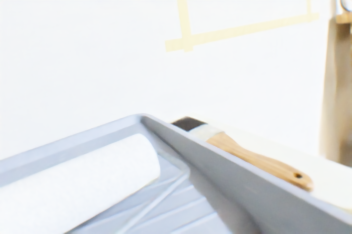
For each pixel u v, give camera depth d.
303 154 0.276
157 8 0.436
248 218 0.171
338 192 0.213
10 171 0.242
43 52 0.341
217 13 0.515
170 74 0.461
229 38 0.540
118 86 0.406
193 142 0.226
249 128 0.601
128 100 0.418
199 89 0.503
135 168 0.183
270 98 0.640
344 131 0.908
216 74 0.526
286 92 0.679
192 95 0.494
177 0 0.456
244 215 0.172
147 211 0.141
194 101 0.498
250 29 0.575
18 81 0.328
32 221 0.146
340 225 0.121
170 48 0.456
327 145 0.840
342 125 0.895
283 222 0.150
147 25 0.427
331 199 0.207
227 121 0.556
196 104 0.502
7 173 0.240
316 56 0.755
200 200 0.187
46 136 0.351
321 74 0.781
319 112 0.792
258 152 0.294
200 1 0.488
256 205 0.167
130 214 0.181
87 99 0.380
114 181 0.174
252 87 0.596
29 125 0.339
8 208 0.146
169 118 0.467
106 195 0.170
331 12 0.788
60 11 0.349
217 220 0.170
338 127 0.878
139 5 0.416
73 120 0.371
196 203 0.186
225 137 0.317
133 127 0.309
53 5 0.344
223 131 0.334
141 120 0.320
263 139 0.322
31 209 0.149
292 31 0.673
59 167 0.176
